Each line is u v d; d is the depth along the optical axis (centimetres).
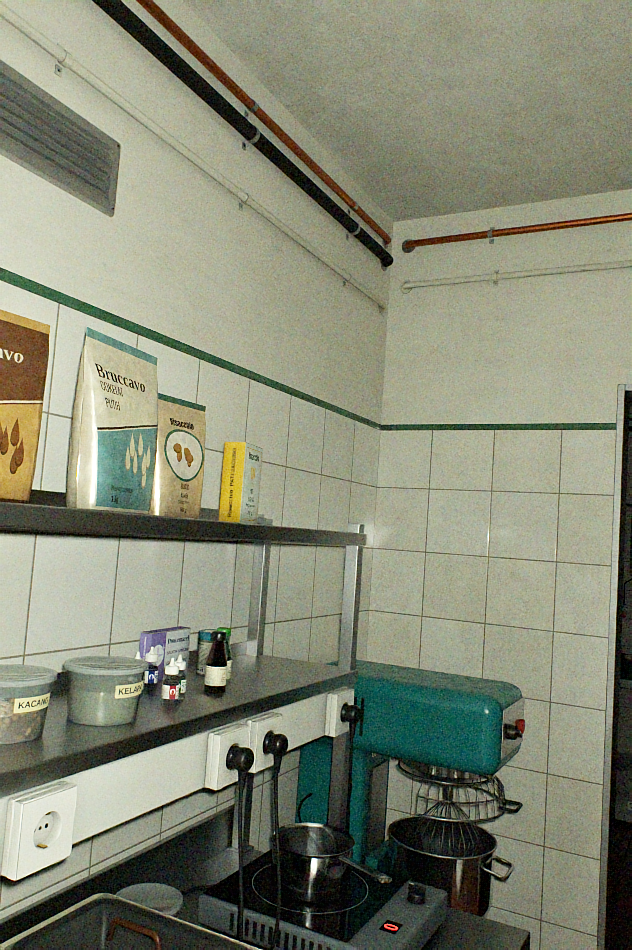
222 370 172.5
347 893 143.3
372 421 246.1
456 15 156.0
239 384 178.7
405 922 134.7
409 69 174.9
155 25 149.9
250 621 179.5
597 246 227.0
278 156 185.1
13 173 120.9
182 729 113.8
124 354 121.7
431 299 249.7
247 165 179.6
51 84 127.2
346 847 149.7
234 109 168.0
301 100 190.3
